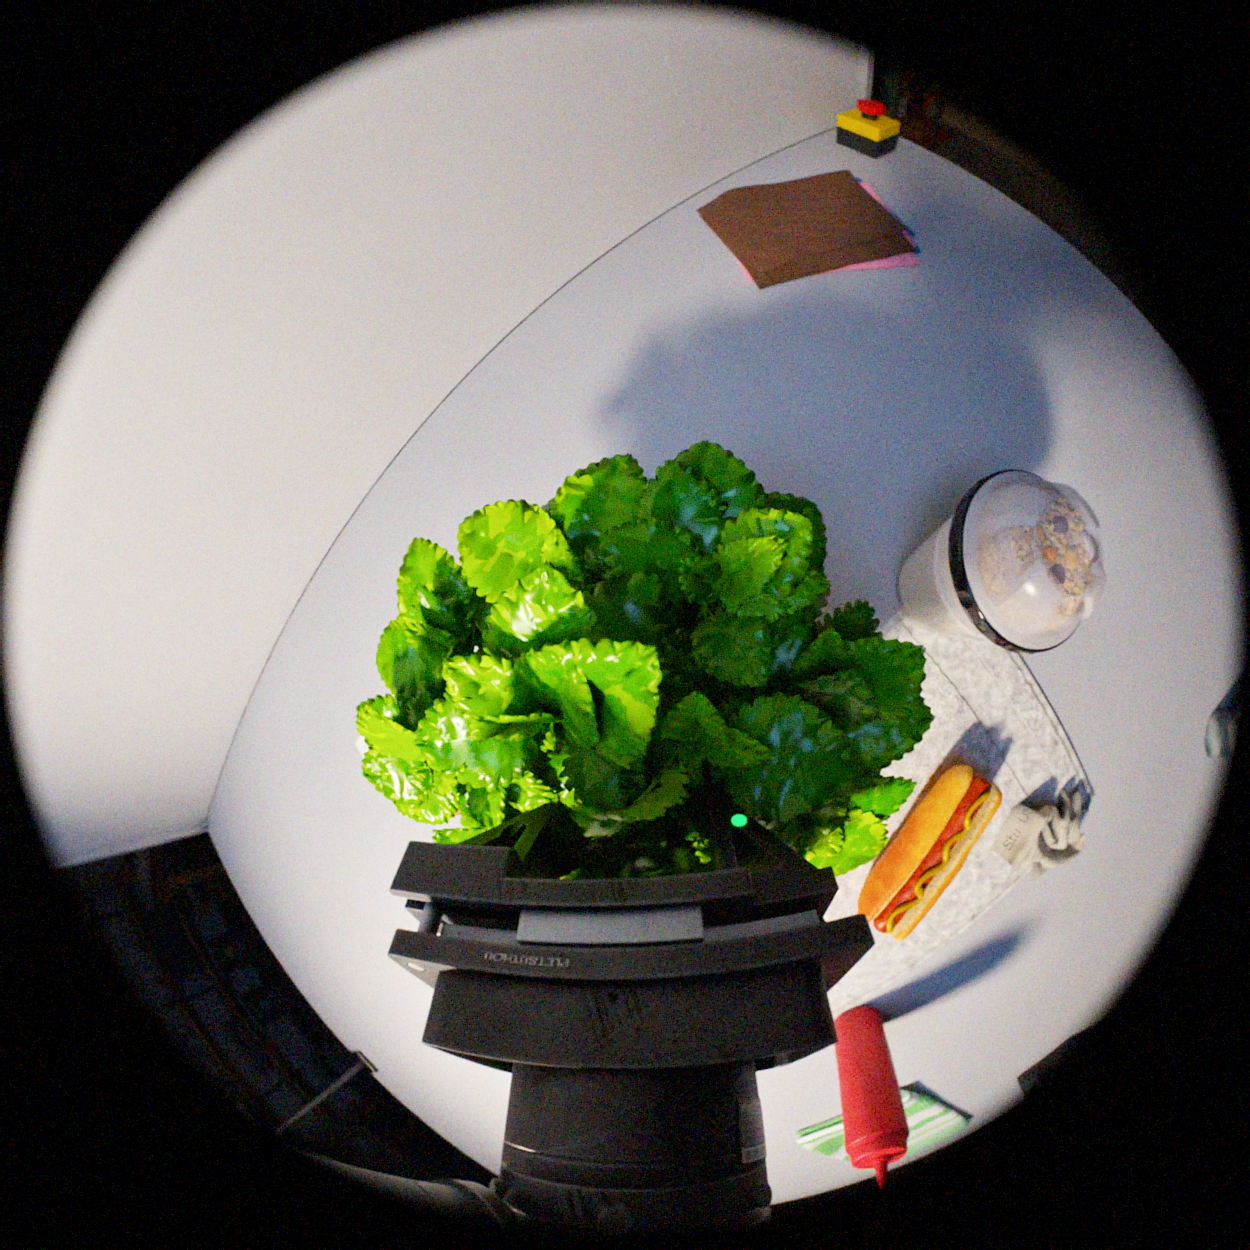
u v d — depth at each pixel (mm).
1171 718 185
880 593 295
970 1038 216
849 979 270
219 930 1635
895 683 114
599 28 116
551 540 144
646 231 365
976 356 268
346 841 436
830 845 156
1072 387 232
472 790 155
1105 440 222
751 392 329
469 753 127
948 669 273
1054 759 234
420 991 402
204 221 103
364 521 441
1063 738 233
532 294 374
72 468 129
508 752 128
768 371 325
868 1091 161
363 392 336
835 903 283
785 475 319
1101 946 177
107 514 182
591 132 225
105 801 308
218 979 1337
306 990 492
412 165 177
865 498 300
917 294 283
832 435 309
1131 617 214
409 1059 414
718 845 114
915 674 108
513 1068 57
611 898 79
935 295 277
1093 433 227
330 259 205
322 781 449
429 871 86
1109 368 211
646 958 66
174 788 455
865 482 301
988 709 260
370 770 165
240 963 1505
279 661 483
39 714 165
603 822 92
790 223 304
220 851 571
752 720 121
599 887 82
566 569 157
